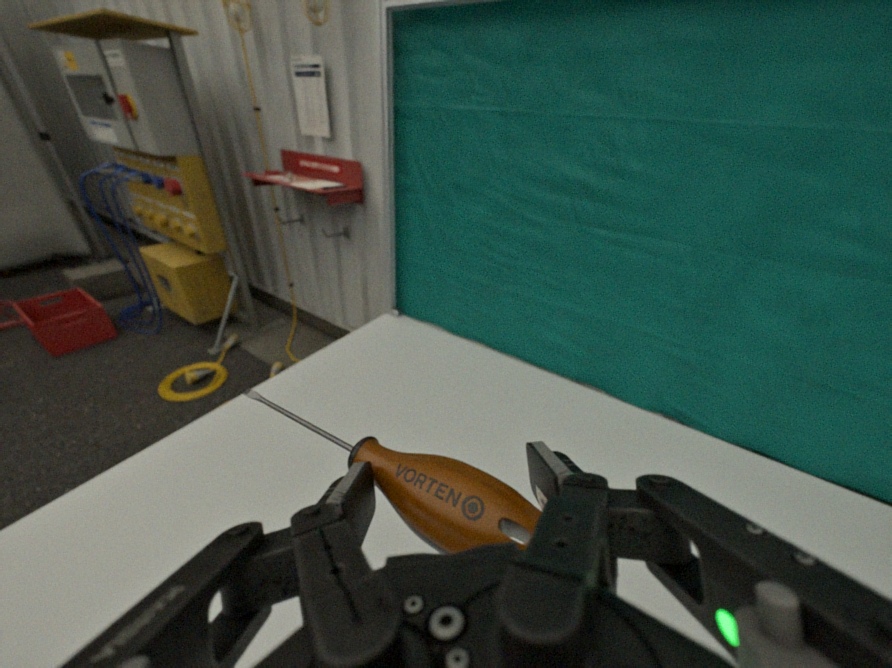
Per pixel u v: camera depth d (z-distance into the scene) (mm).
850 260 387
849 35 325
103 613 307
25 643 287
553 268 581
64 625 298
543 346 655
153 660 60
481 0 461
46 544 351
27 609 306
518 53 475
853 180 363
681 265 478
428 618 58
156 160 1734
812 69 345
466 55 513
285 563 90
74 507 384
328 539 75
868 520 442
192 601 69
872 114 339
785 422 495
